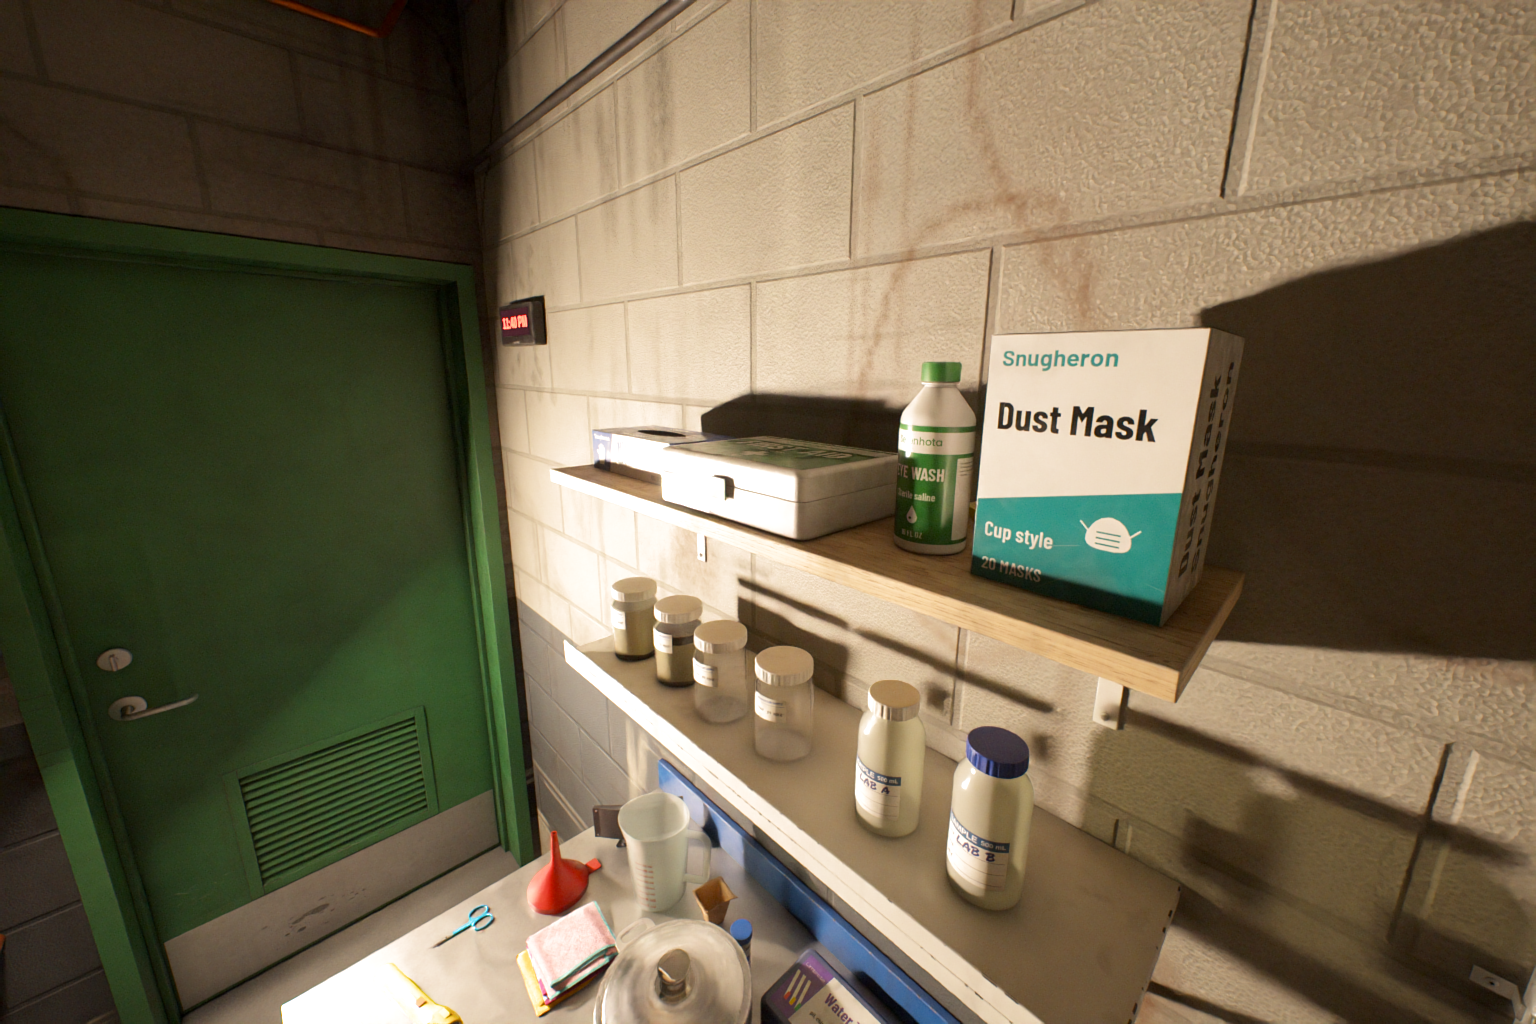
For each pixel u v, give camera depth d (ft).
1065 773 2.129
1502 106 1.216
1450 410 1.330
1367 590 1.474
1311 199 1.443
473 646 6.767
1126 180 1.719
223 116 4.306
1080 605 1.392
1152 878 1.914
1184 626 1.284
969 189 2.066
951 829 1.843
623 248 3.787
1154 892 1.862
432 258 5.390
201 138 4.247
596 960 3.099
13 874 4.196
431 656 6.459
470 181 5.501
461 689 6.751
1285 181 1.472
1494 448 1.292
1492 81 1.221
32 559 4.254
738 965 2.800
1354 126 1.372
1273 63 1.456
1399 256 1.351
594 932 3.240
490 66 4.874
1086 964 1.633
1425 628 1.410
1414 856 1.484
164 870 5.172
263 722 5.496
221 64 4.256
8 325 4.101
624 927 3.339
